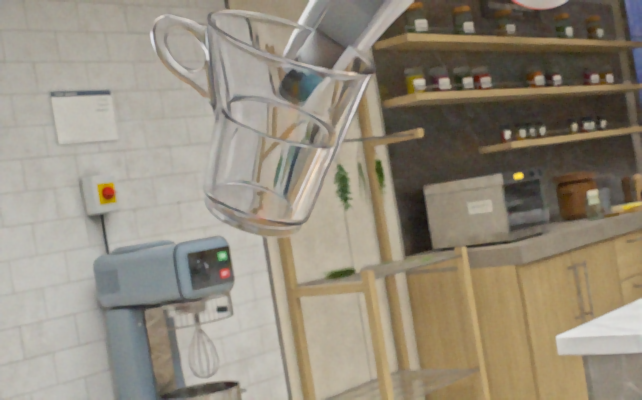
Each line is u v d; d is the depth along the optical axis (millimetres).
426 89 4796
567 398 4326
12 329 3032
